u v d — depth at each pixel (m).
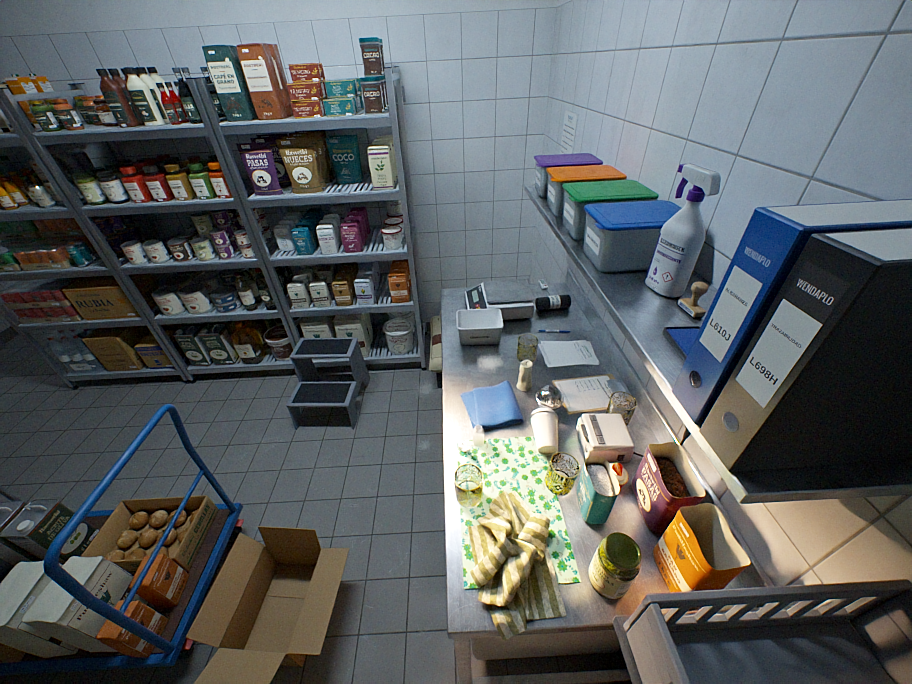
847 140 0.584
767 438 0.454
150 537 1.617
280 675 1.420
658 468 0.878
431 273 2.852
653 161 1.123
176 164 1.941
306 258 2.208
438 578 1.664
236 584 1.470
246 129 1.792
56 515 1.512
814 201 0.642
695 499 0.825
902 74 0.511
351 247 2.202
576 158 1.464
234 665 1.279
